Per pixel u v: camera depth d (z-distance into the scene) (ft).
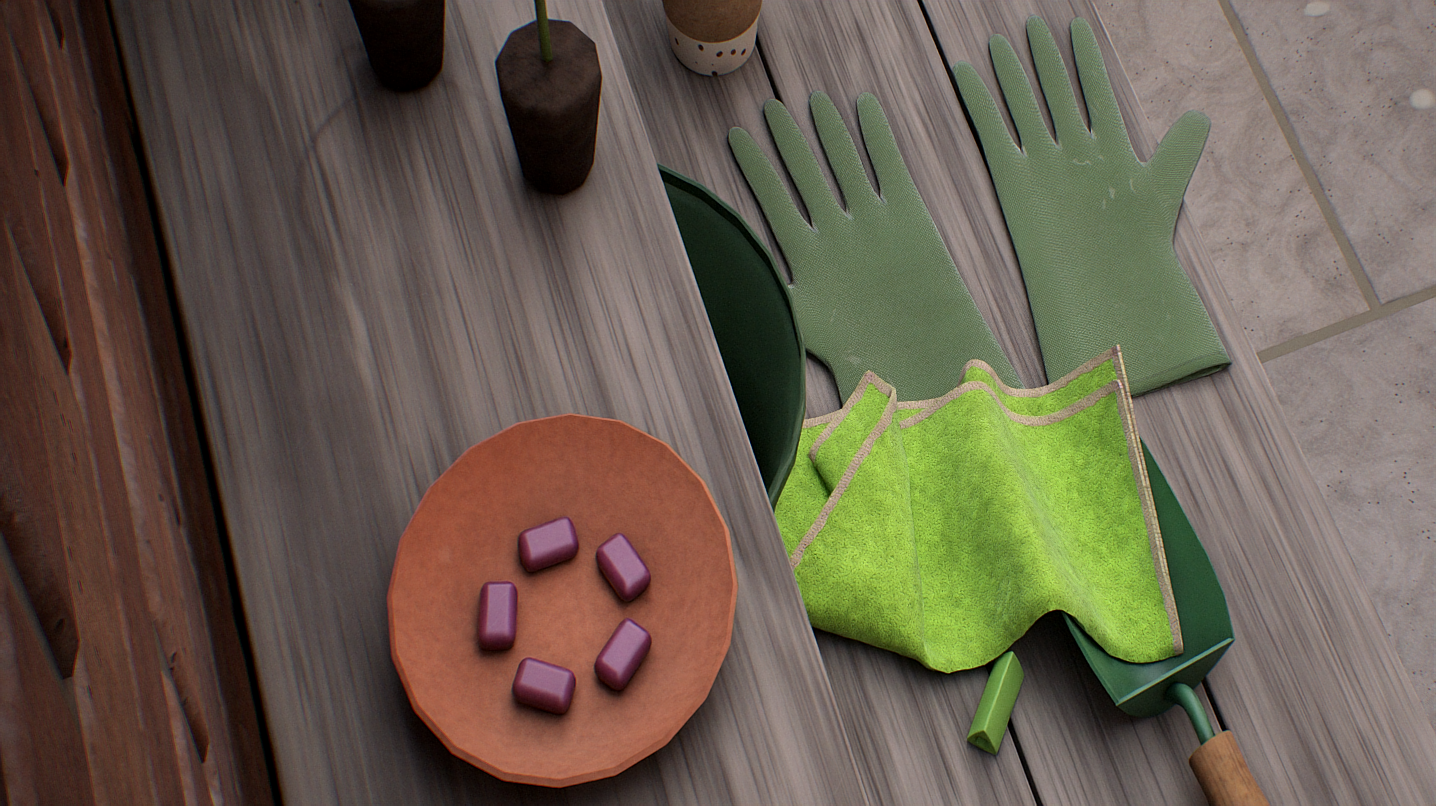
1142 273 4.138
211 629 2.448
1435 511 7.353
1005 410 3.916
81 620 1.315
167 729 1.702
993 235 4.176
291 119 2.619
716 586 2.311
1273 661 3.788
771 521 2.410
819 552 3.720
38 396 1.368
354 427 2.428
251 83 2.640
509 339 2.497
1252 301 7.709
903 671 3.728
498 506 2.366
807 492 3.870
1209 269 4.174
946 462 3.835
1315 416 7.500
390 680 2.289
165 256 3.533
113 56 3.463
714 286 3.670
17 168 1.548
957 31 4.408
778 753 2.280
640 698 2.284
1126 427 3.831
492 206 2.582
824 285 4.066
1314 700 3.759
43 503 1.200
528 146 2.522
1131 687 3.720
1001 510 3.731
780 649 2.337
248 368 2.454
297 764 2.239
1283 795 3.672
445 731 2.198
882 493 3.771
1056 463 3.910
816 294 4.053
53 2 2.358
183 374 3.291
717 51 4.252
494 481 2.362
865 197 4.167
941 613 3.767
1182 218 4.227
